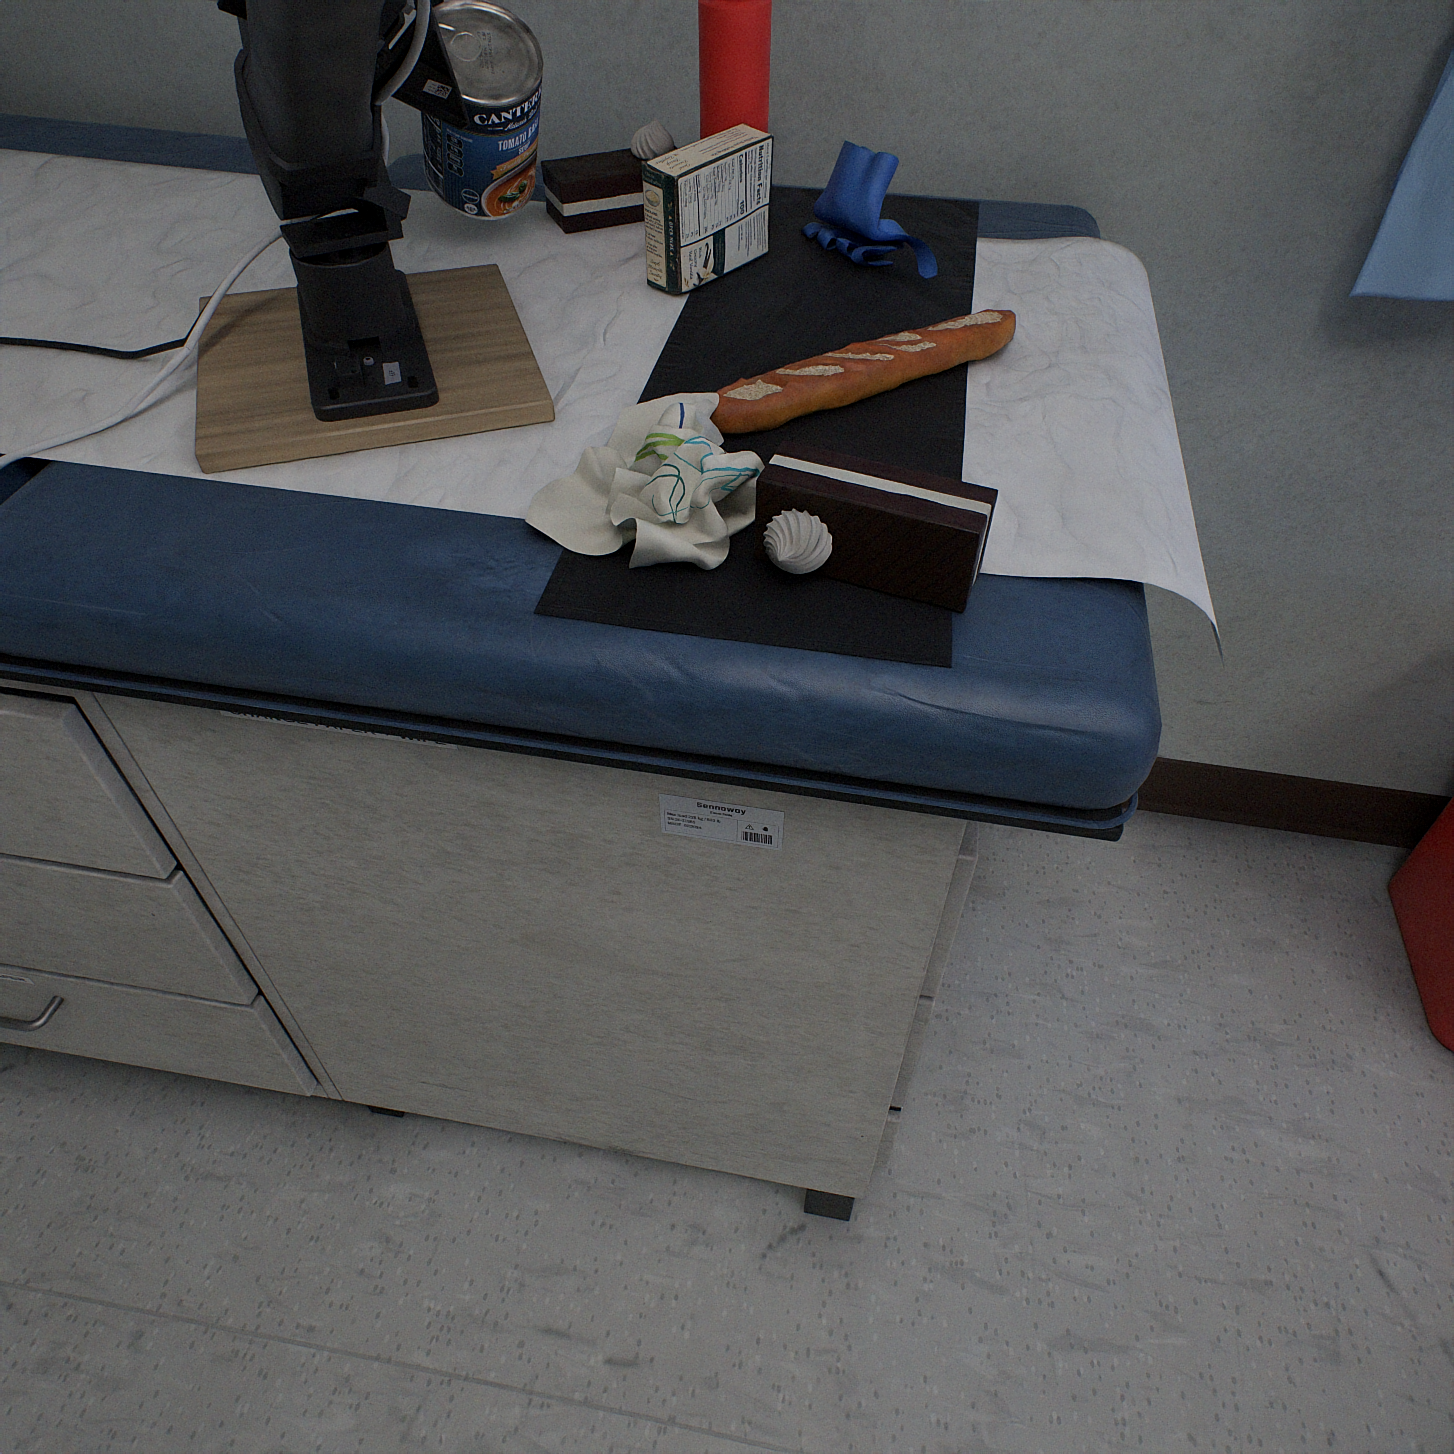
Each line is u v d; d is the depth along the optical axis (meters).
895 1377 1.035
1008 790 0.540
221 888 0.851
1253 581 1.234
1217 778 1.466
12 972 1.009
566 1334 1.057
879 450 0.663
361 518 0.610
